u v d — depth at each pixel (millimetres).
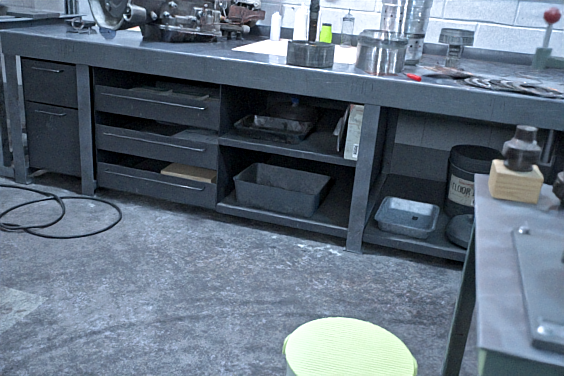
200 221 3043
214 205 3027
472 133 3529
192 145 2953
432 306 2416
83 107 3046
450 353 1456
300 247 2843
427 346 2146
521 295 803
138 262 2578
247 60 2690
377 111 2570
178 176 3103
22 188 3265
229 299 2347
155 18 2917
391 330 2227
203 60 2744
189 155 2977
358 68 2718
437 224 2988
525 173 1155
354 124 2641
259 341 2096
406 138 3665
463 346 1439
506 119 2408
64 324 2103
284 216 2934
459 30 2924
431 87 2460
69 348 1977
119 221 2957
